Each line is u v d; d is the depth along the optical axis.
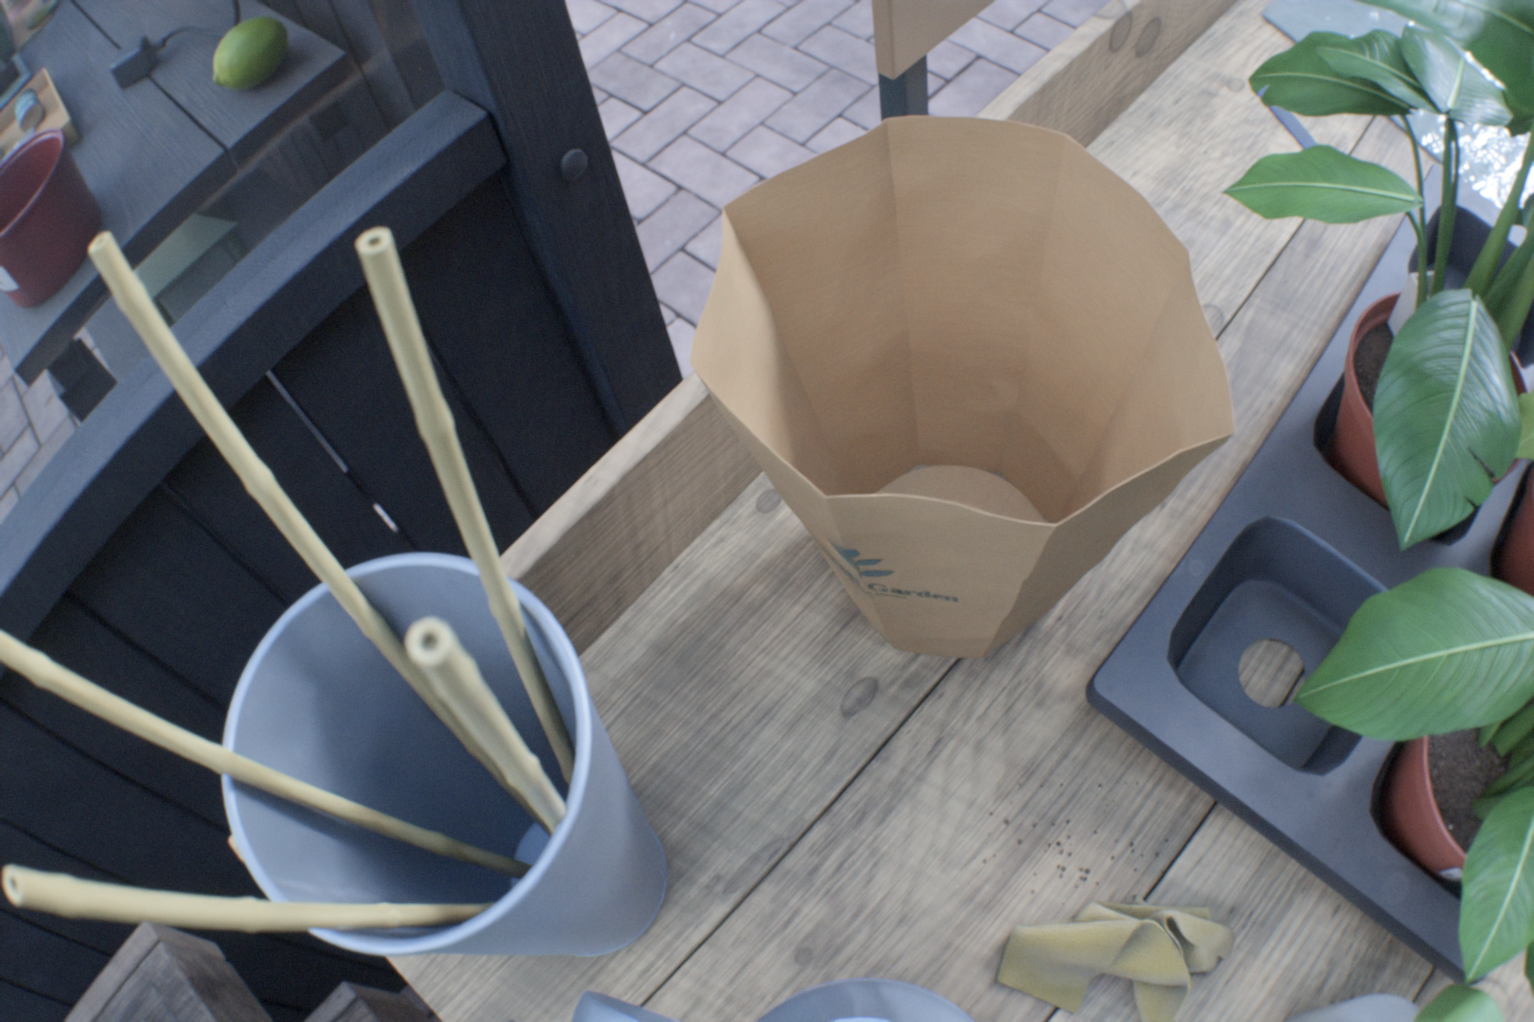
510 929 0.375
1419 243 0.471
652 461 0.615
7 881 0.177
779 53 2.130
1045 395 0.632
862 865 0.601
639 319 0.879
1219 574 0.614
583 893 0.419
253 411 0.647
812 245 0.550
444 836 0.501
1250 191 0.501
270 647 0.403
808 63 2.105
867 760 0.632
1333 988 0.526
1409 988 0.515
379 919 0.359
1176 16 0.832
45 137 0.660
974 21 2.129
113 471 0.557
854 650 0.664
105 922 0.751
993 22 2.122
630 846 0.475
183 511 0.642
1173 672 0.579
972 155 0.532
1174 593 0.600
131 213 0.709
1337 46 0.514
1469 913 0.323
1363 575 0.592
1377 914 0.501
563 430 0.928
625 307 0.855
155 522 0.623
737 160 1.986
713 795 0.630
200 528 0.662
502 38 0.603
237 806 0.372
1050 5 2.140
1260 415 0.711
